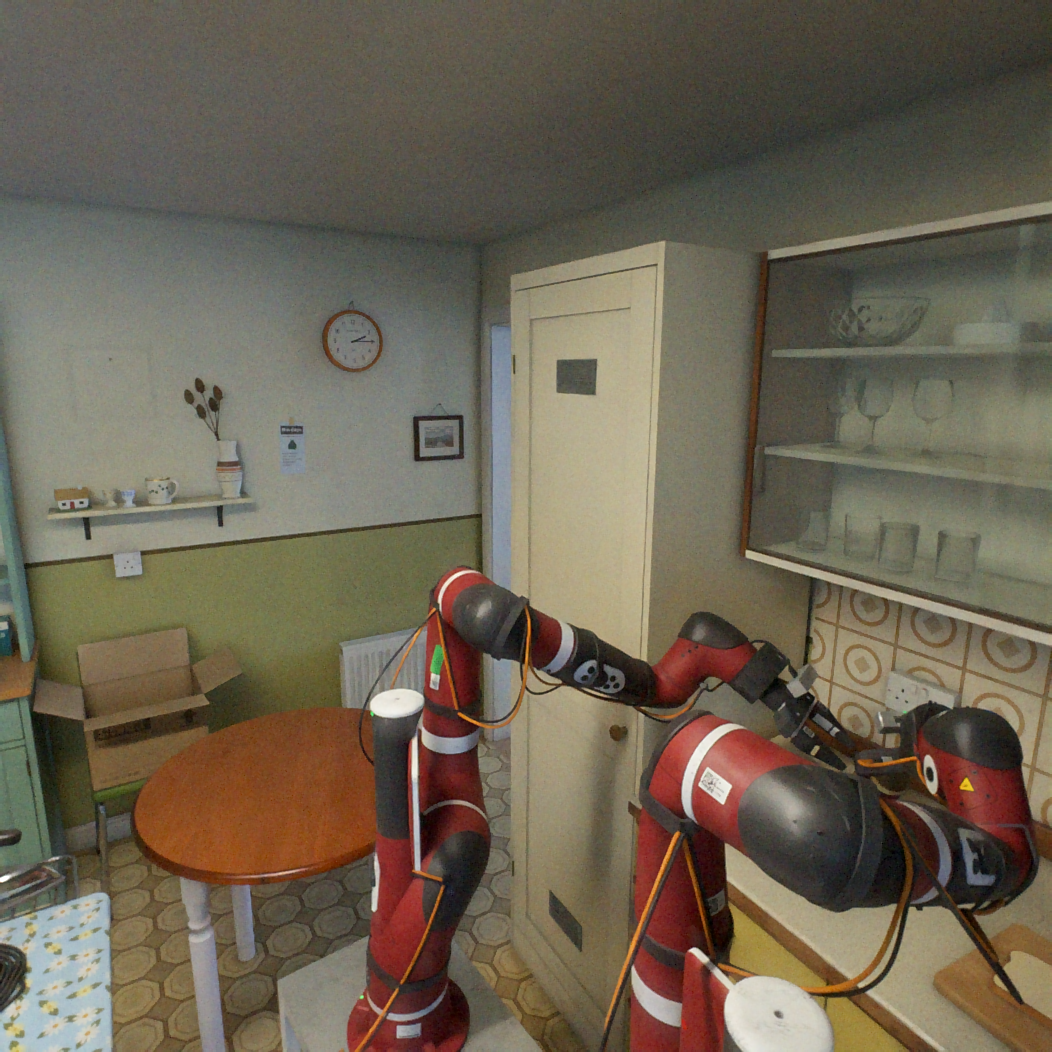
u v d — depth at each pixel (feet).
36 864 4.330
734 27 3.774
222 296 8.648
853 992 2.026
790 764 2.025
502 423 10.573
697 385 4.788
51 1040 3.328
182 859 5.179
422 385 10.196
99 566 8.502
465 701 4.139
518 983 7.028
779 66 4.251
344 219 8.624
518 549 6.454
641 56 4.127
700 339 4.725
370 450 9.974
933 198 4.754
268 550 9.500
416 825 3.256
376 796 3.601
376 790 3.590
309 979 4.265
